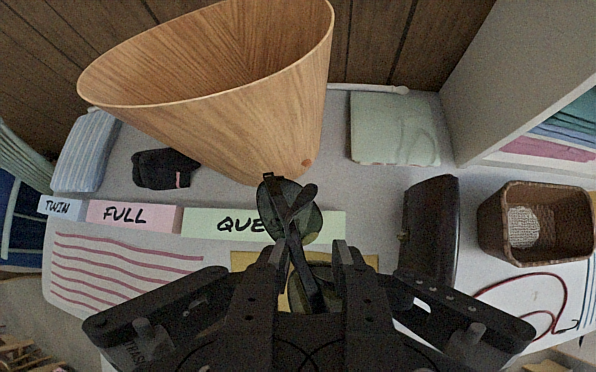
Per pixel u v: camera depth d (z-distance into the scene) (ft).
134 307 0.182
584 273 1.104
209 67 1.020
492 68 0.886
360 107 1.424
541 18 0.445
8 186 1.977
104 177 1.525
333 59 1.396
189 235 1.156
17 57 0.773
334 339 0.169
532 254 1.083
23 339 3.020
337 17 1.012
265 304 0.196
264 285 0.232
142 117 0.462
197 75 1.021
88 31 0.847
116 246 1.354
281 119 0.671
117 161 1.557
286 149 0.916
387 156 1.317
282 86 0.520
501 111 0.896
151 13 0.861
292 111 0.668
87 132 1.532
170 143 0.677
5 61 0.740
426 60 1.293
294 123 0.750
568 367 2.394
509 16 0.609
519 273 1.175
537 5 0.422
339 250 0.379
